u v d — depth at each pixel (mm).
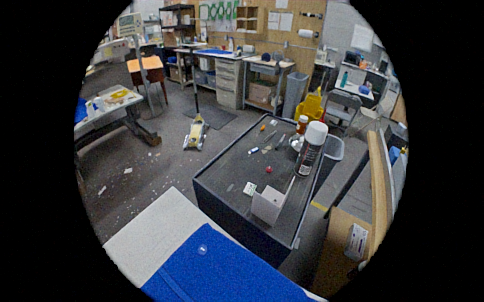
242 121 2690
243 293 244
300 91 2385
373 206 487
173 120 2610
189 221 460
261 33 2633
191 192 1530
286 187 542
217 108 3024
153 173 1686
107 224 1170
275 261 459
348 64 3226
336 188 1636
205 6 3025
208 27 3242
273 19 2446
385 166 594
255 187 528
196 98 2139
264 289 246
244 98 2895
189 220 462
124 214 1276
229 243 302
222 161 628
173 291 230
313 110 2341
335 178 1752
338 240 998
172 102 3187
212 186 531
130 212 1300
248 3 2540
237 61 2506
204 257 280
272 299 233
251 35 2810
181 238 418
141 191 1489
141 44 4889
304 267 1046
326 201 1506
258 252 502
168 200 510
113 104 1345
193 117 2701
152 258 366
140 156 1884
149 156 1895
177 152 1983
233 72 2607
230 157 649
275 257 445
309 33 2124
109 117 1943
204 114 2805
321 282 795
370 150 738
